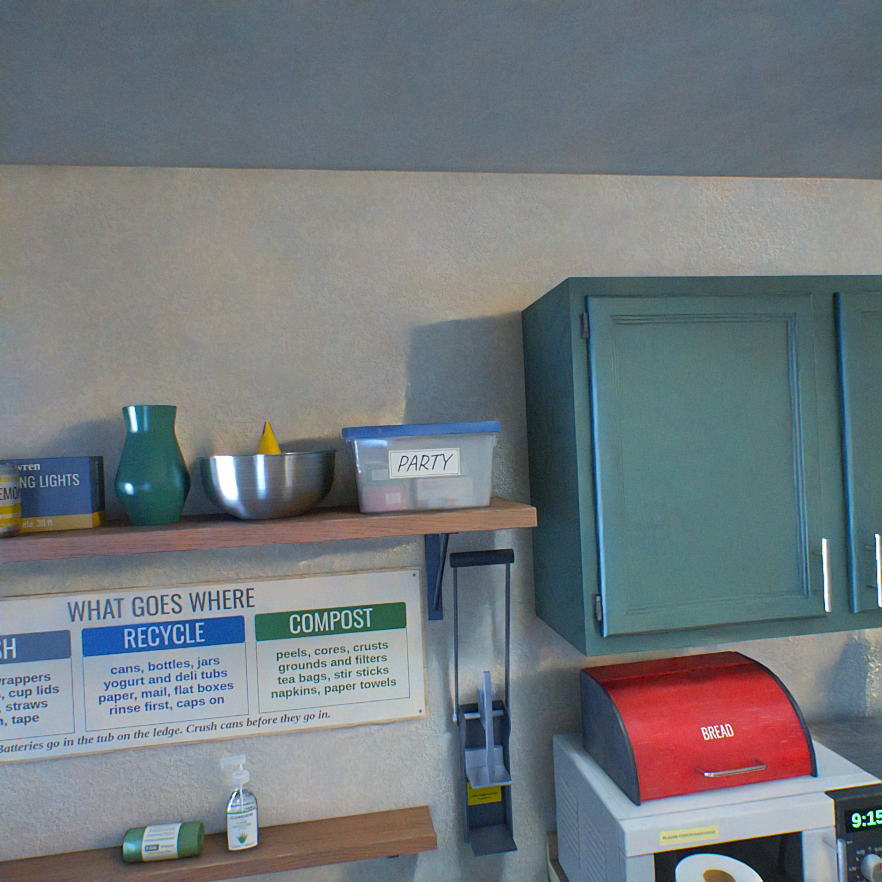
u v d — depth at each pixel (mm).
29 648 1324
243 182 1405
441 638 1460
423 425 1208
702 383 1220
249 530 1129
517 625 1487
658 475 1204
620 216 1535
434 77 1089
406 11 920
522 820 1484
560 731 1500
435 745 1456
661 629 1193
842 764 1261
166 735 1362
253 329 1405
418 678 1443
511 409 1490
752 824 1123
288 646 1401
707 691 1275
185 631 1370
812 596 1239
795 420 1245
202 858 1295
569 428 1224
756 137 1369
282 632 1400
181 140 1266
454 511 1198
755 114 1269
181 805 1373
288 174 1420
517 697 1485
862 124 1332
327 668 1413
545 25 965
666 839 1098
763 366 1239
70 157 1315
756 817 1124
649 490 1201
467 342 1476
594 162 1456
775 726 1234
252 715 1389
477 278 1481
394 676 1435
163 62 1012
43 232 1344
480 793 1465
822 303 1272
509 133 1300
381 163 1411
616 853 1125
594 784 1230
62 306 1348
